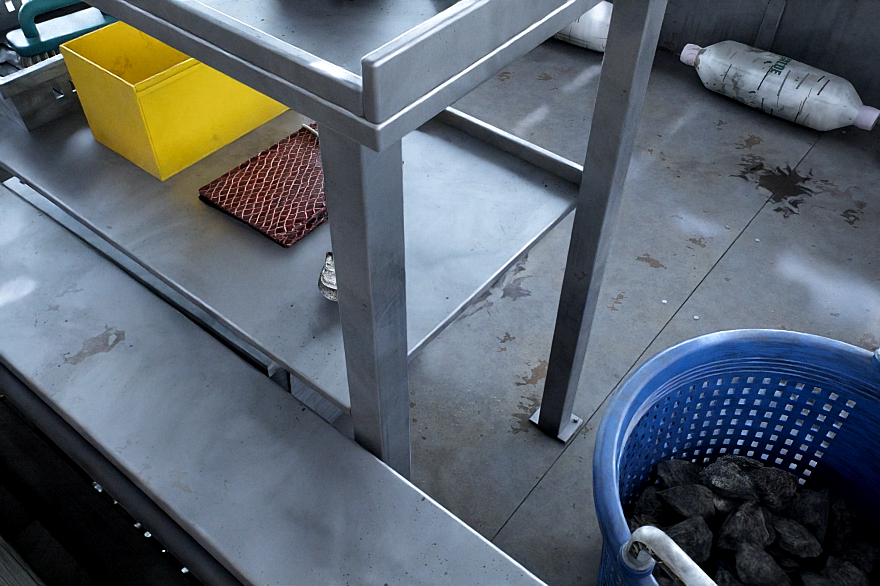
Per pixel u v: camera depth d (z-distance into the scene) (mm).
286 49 469
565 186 951
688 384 941
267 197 913
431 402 1302
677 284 1506
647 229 1619
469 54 488
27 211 944
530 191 944
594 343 1397
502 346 1390
